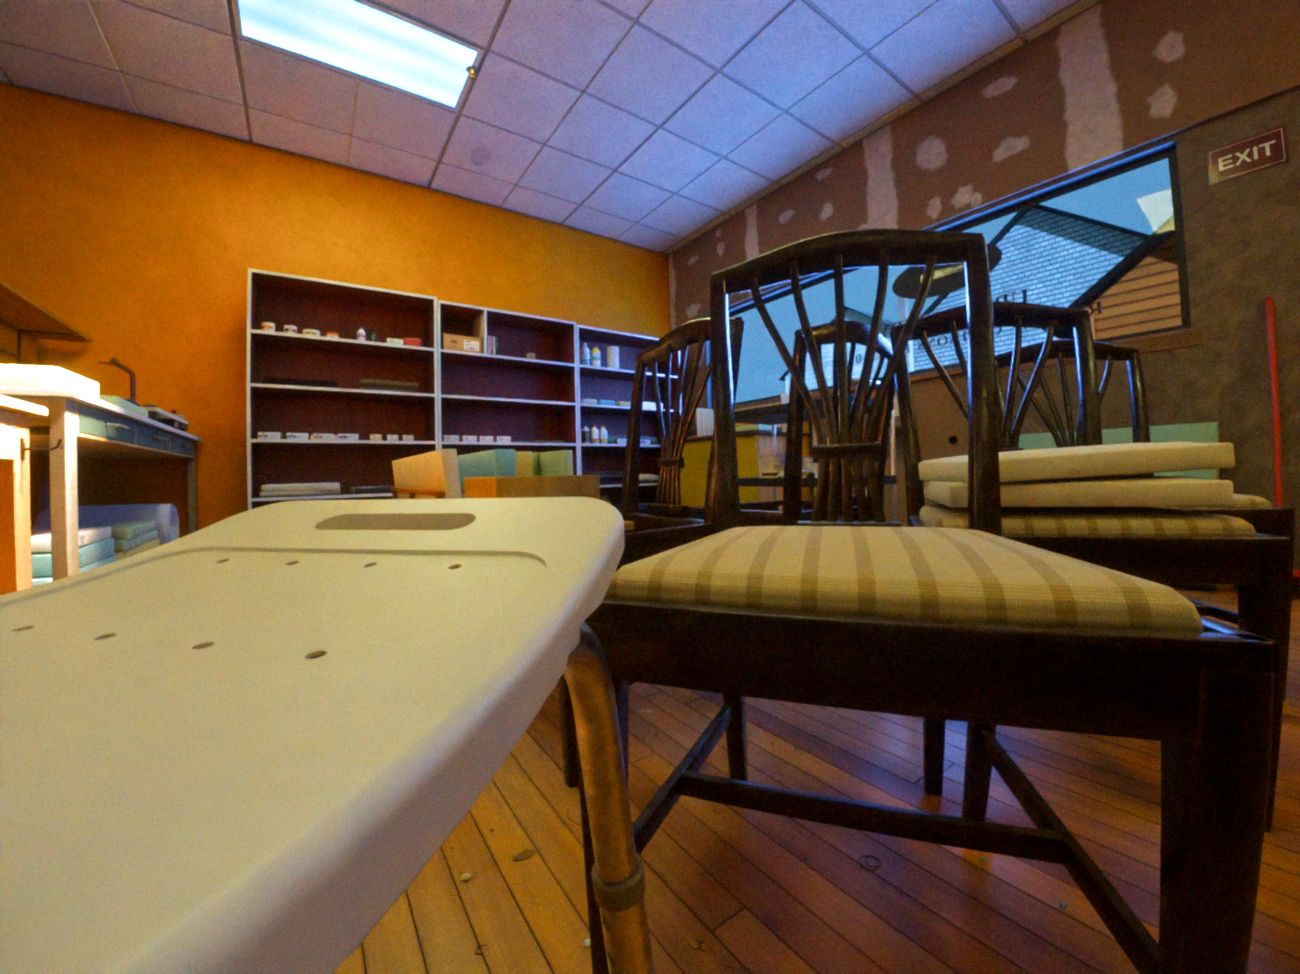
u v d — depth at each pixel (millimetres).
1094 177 2495
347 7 2349
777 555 464
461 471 2087
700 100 3115
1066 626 329
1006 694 329
